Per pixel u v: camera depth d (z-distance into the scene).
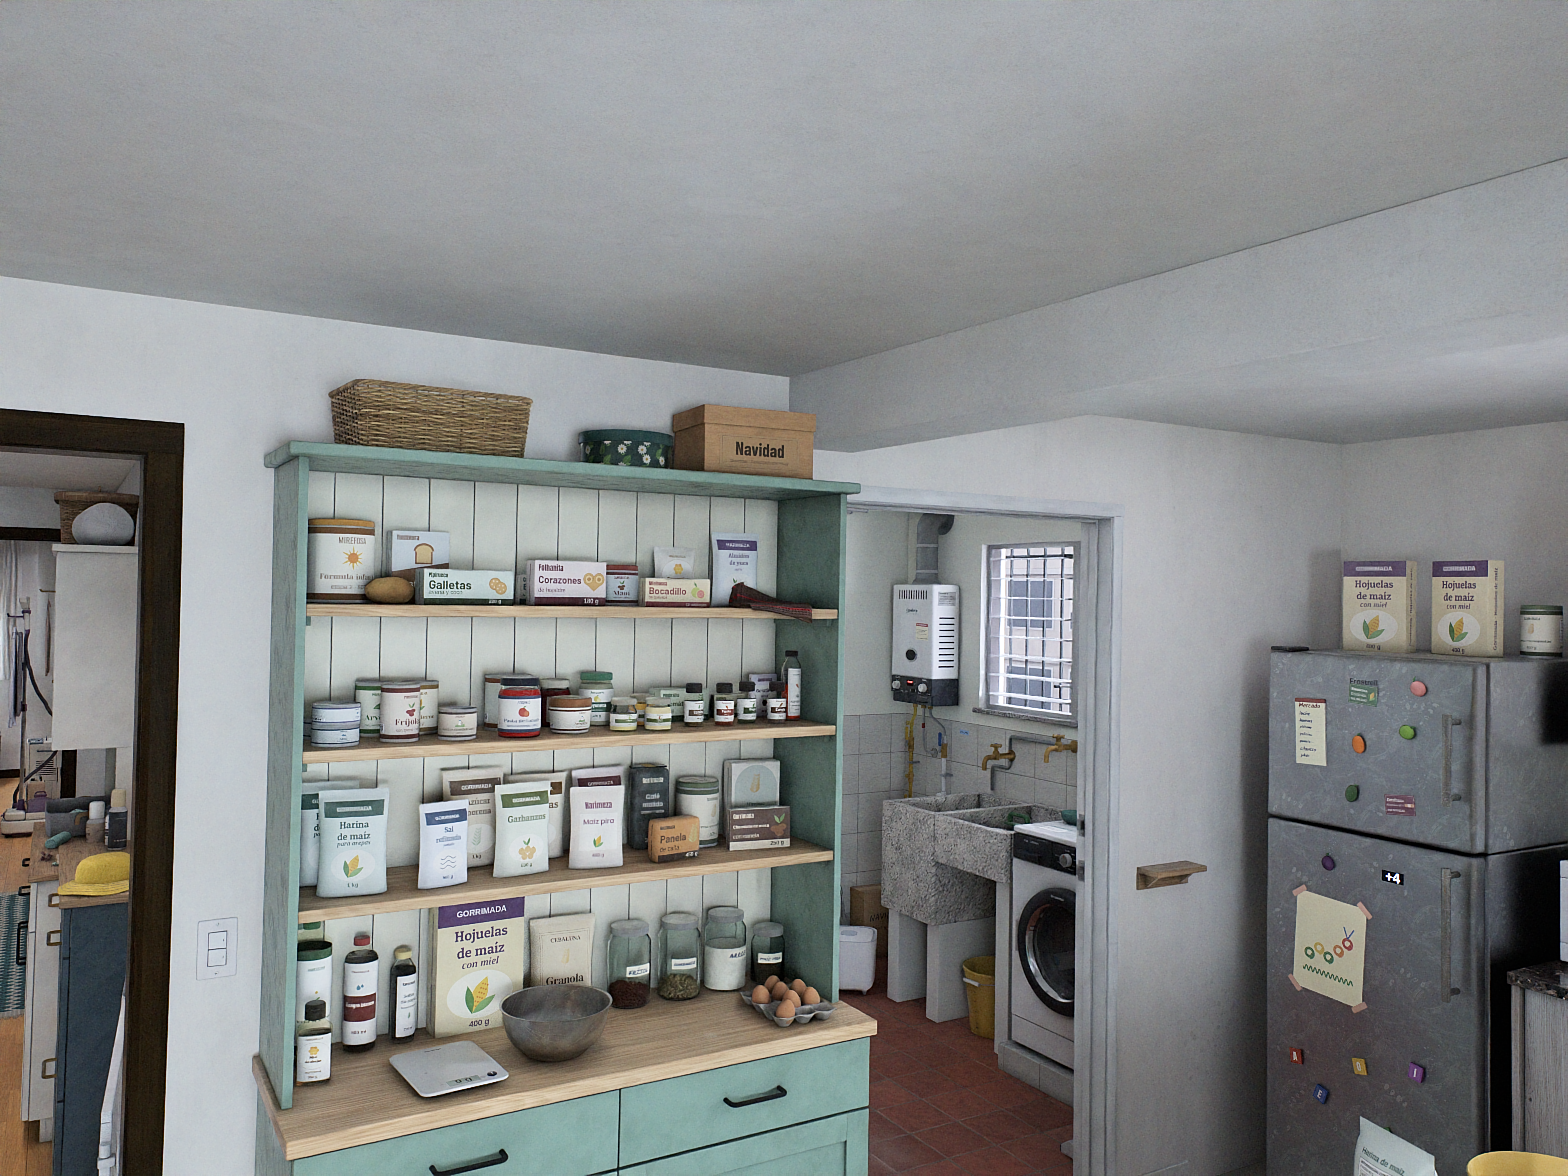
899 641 6.158
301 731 2.211
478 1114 2.238
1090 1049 3.711
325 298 2.350
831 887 2.813
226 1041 2.434
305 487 2.214
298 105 1.409
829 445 3.045
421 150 1.543
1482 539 3.836
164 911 2.364
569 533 2.774
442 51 1.258
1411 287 1.672
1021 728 5.634
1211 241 1.871
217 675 2.423
